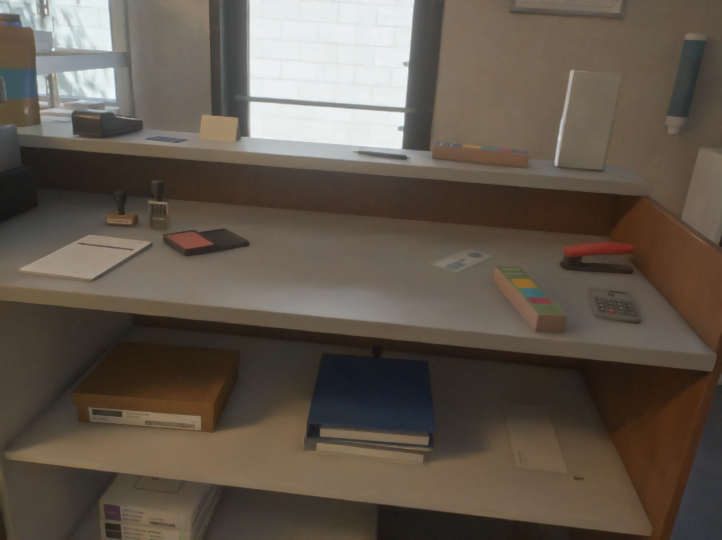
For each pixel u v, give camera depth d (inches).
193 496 56.67
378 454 49.54
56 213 56.33
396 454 49.36
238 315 39.81
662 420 44.35
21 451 47.92
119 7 105.88
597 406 58.86
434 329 38.77
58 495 56.54
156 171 62.51
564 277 48.63
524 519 45.13
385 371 56.67
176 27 108.10
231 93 115.25
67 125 61.76
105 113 55.90
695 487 78.98
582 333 39.19
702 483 79.81
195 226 55.20
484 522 64.21
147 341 65.68
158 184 52.12
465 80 106.38
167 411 50.87
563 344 38.24
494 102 107.17
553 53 103.47
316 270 46.77
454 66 105.76
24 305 48.86
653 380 46.55
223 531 61.12
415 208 61.16
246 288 42.71
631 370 51.12
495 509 45.11
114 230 52.77
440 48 104.97
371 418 49.55
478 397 59.25
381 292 43.50
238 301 40.59
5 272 42.78
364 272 46.99
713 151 98.15
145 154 55.46
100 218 55.72
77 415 52.70
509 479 48.31
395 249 52.57
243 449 49.78
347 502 65.97
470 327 39.02
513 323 39.97
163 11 107.38
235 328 67.96
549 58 103.80
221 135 58.61
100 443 49.40
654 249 48.66
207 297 40.89
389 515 64.33
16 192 54.21
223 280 43.81
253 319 39.81
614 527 44.58
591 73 53.06
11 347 47.72
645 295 46.05
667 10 99.52
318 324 39.46
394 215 61.63
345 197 61.48
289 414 54.72
